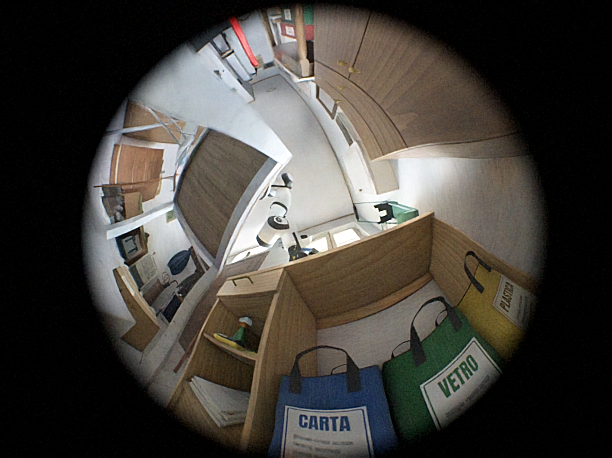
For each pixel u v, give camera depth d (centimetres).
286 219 65.5
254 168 24.9
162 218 66.2
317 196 231.2
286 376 10.8
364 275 51.5
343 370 25.6
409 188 59.6
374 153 34.5
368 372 8.5
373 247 47.6
